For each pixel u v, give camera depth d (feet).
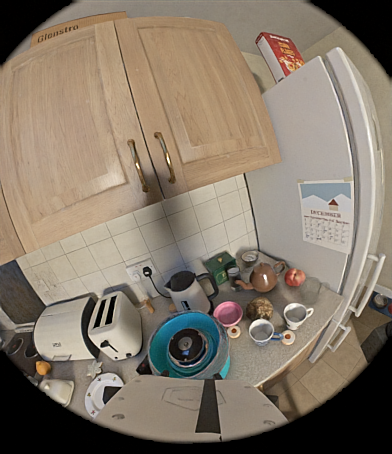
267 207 2.206
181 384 0.194
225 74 1.195
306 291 1.420
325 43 1.404
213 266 2.248
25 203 0.804
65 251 1.804
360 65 1.072
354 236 0.948
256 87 1.324
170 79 1.048
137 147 1.060
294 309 1.169
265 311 1.367
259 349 1.005
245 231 2.775
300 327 1.027
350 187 0.884
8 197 0.715
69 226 0.957
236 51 1.187
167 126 1.107
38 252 1.630
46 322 1.230
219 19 1.328
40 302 1.636
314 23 1.026
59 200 0.919
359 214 0.848
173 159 1.161
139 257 2.203
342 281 1.136
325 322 0.912
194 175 1.233
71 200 0.962
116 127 0.983
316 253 1.460
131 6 0.812
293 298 1.428
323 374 1.199
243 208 2.689
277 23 1.298
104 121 0.962
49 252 1.705
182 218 2.345
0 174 0.654
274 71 1.193
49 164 0.843
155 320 1.799
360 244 0.865
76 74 0.770
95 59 0.807
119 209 1.079
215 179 1.297
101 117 0.944
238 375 0.809
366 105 0.558
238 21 1.368
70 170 0.915
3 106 0.535
